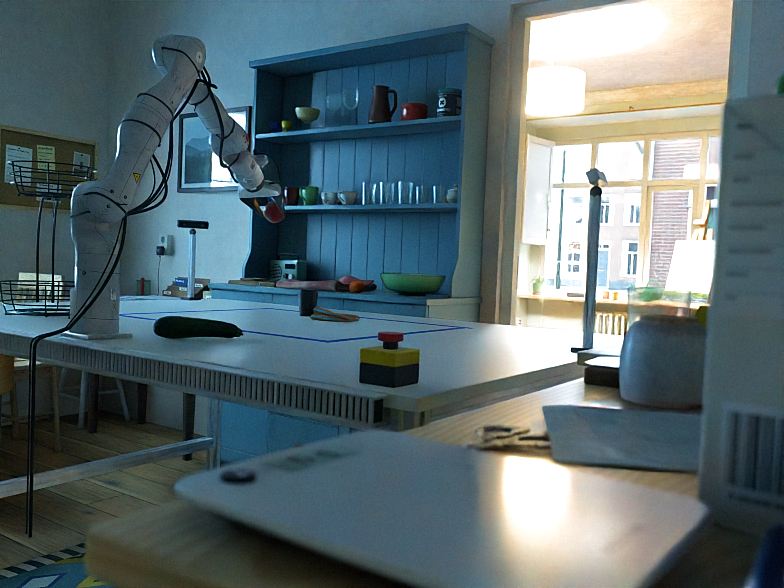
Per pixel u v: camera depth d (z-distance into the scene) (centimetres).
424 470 39.3
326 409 108.6
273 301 314.5
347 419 106.0
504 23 297.4
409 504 33.6
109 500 294.6
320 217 352.4
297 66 343.9
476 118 292.9
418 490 35.7
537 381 138.2
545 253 732.3
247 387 118.0
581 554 28.6
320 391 109.1
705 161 644.3
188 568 30.2
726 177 37.3
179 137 411.5
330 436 297.0
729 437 37.2
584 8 281.7
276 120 363.0
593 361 86.7
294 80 361.1
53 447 369.7
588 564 27.6
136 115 160.6
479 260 302.2
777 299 35.7
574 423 59.7
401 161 324.9
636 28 473.5
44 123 420.8
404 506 33.3
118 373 138.3
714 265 37.7
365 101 336.0
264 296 317.6
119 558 32.6
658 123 665.8
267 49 374.3
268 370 121.4
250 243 354.2
